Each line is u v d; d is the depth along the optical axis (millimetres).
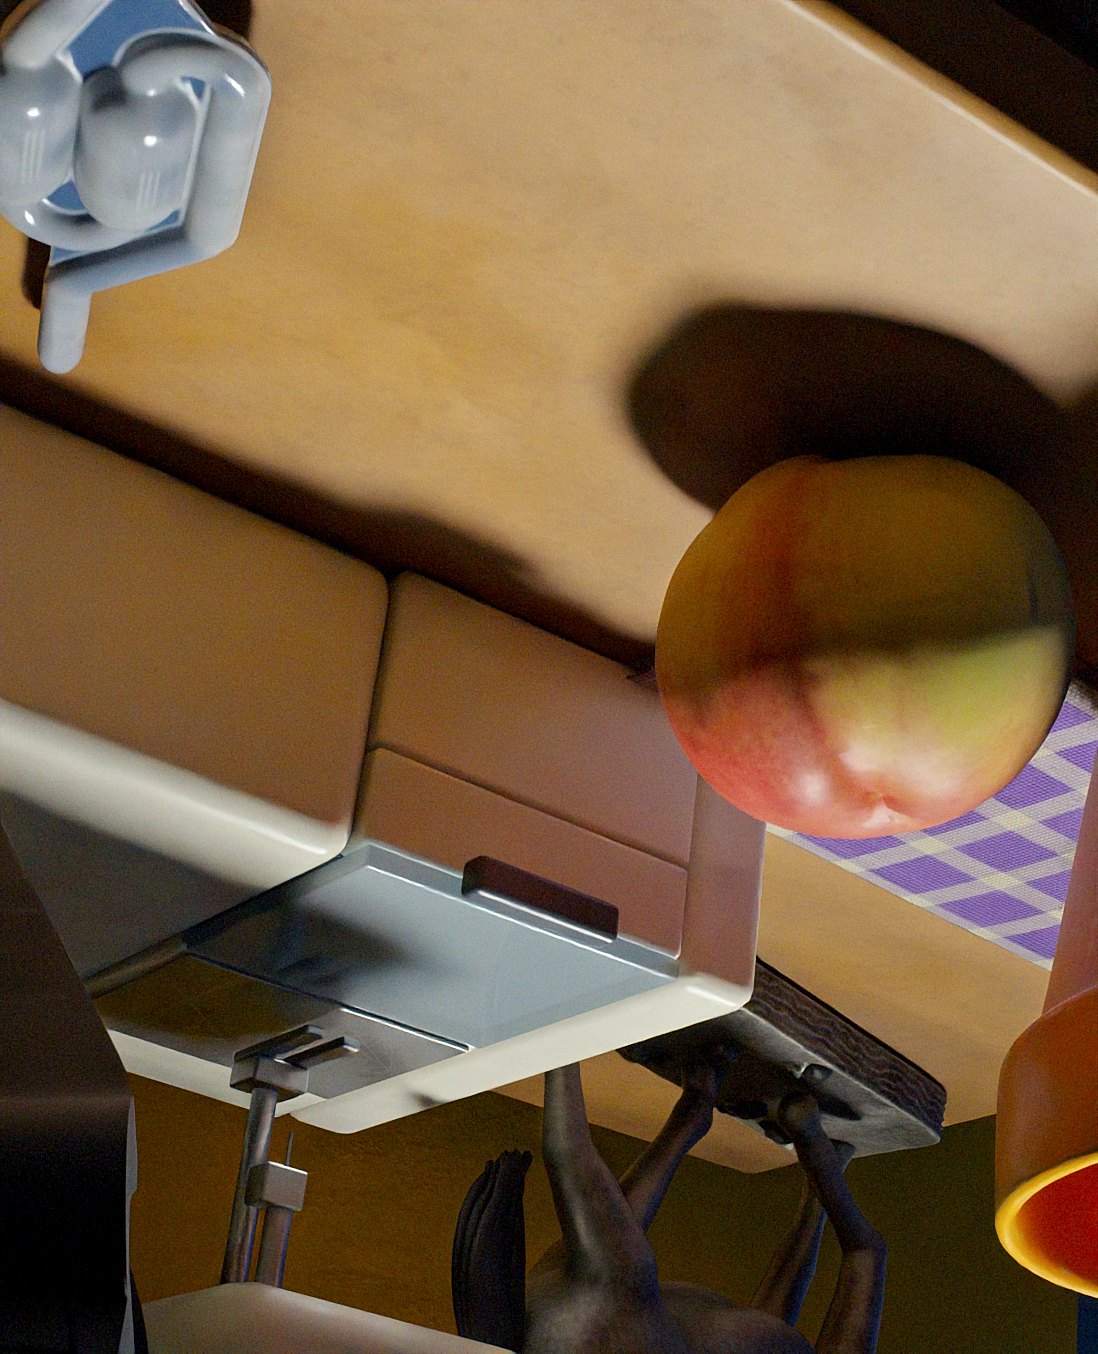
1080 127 433
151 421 537
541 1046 644
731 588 482
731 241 458
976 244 450
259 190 460
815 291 468
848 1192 833
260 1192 610
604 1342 697
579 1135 710
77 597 525
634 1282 707
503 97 429
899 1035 831
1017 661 479
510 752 580
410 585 579
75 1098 211
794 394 500
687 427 515
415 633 575
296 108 438
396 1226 953
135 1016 658
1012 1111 527
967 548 479
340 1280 931
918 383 491
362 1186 949
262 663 547
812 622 476
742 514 490
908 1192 1113
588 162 442
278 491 558
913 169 433
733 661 480
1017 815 661
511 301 483
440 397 516
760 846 618
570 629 600
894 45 409
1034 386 488
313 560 564
